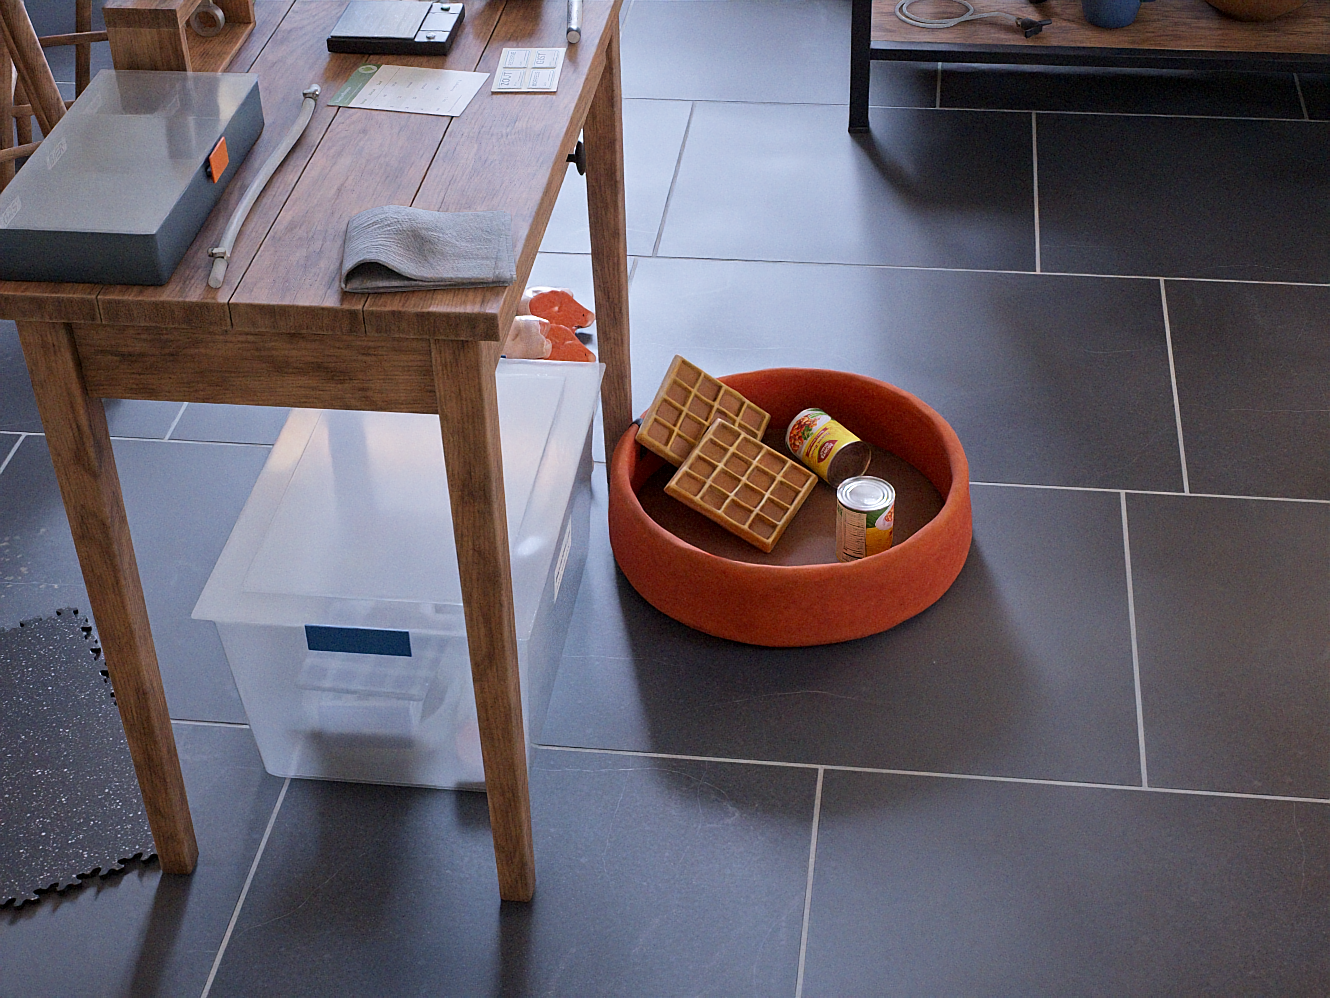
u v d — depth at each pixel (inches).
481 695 85.18
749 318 131.68
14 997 89.02
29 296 74.80
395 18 91.36
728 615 104.95
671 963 89.49
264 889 93.66
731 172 147.57
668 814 96.70
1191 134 150.21
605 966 89.47
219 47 90.71
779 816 96.38
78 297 74.55
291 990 88.91
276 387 77.69
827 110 155.04
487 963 89.80
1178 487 115.93
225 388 78.03
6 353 131.04
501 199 79.36
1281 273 134.19
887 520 107.70
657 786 98.21
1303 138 149.21
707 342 129.55
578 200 144.92
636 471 114.60
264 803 98.07
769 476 113.22
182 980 89.52
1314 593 108.15
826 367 126.85
